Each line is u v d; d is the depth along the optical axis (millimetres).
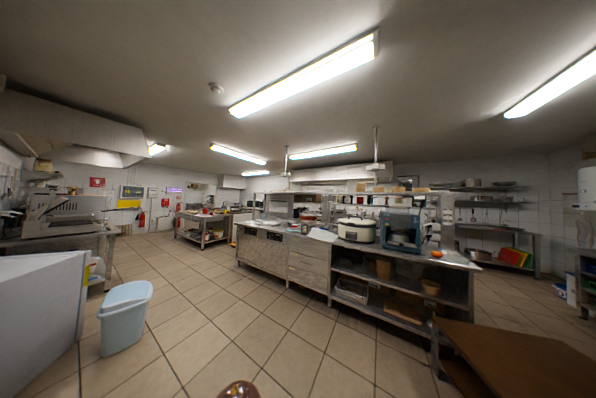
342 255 1596
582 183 1543
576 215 1946
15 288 703
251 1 626
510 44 765
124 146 1592
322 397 760
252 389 692
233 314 1279
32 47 854
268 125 1695
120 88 1167
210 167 4281
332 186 4163
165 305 1360
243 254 2106
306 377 843
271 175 5473
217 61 909
